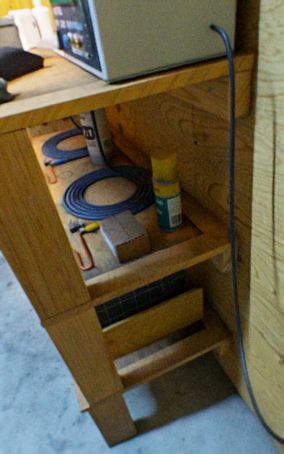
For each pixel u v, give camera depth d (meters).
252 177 0.508
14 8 1.073
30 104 0.355
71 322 0.544
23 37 0.773
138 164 0.924
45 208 0.408
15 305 1.358
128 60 0.362
